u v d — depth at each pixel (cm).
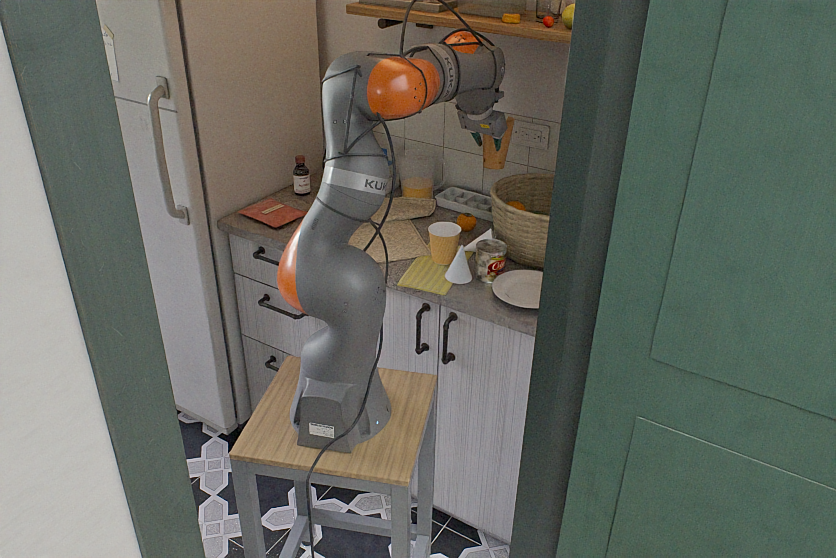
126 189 37.0
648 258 124.3
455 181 236.1
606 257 133.2
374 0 200.2
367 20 228.5
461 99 181.4
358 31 232.0
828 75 98.2
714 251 117.1
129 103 204.9
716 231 115.5
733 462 131.9
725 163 110.4
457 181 235.6
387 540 225.2
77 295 36.3
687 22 105.2
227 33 202.7
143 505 44.7
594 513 156.3
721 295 119.6
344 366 154.5
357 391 158.9
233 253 225.7
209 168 211.2
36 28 30.8
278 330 230.0
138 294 39.6
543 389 154.7
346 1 229.7
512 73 209.6
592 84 120.9
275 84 225.0
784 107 102.8
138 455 43.1
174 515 47.5
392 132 241.4
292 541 207.1
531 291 182.7
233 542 223.5
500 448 198.6
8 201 32.2
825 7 95.2
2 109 30.9
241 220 217.2
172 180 209.3
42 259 34.5
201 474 248.1
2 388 34.6
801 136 103.2
